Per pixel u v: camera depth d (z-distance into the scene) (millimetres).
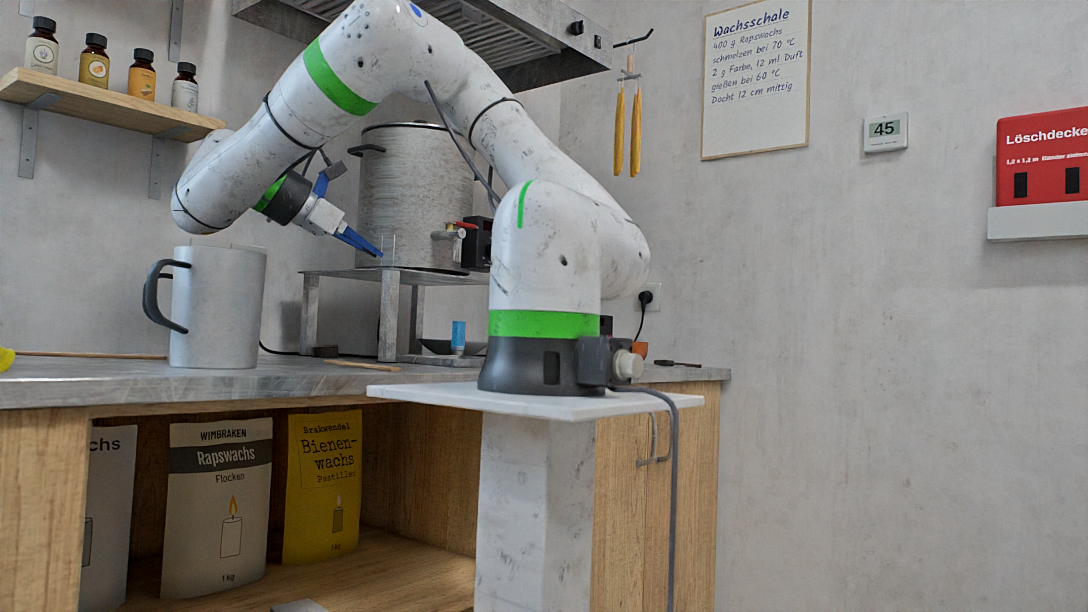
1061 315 1531
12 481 731
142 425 1406
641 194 2230
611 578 1562
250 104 1605
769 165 1971
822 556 1811
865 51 1828
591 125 2374
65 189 1328
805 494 1849
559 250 811
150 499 1417
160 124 1362
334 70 999
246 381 902
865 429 1766
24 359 1043
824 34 1898
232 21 1574
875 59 1811
